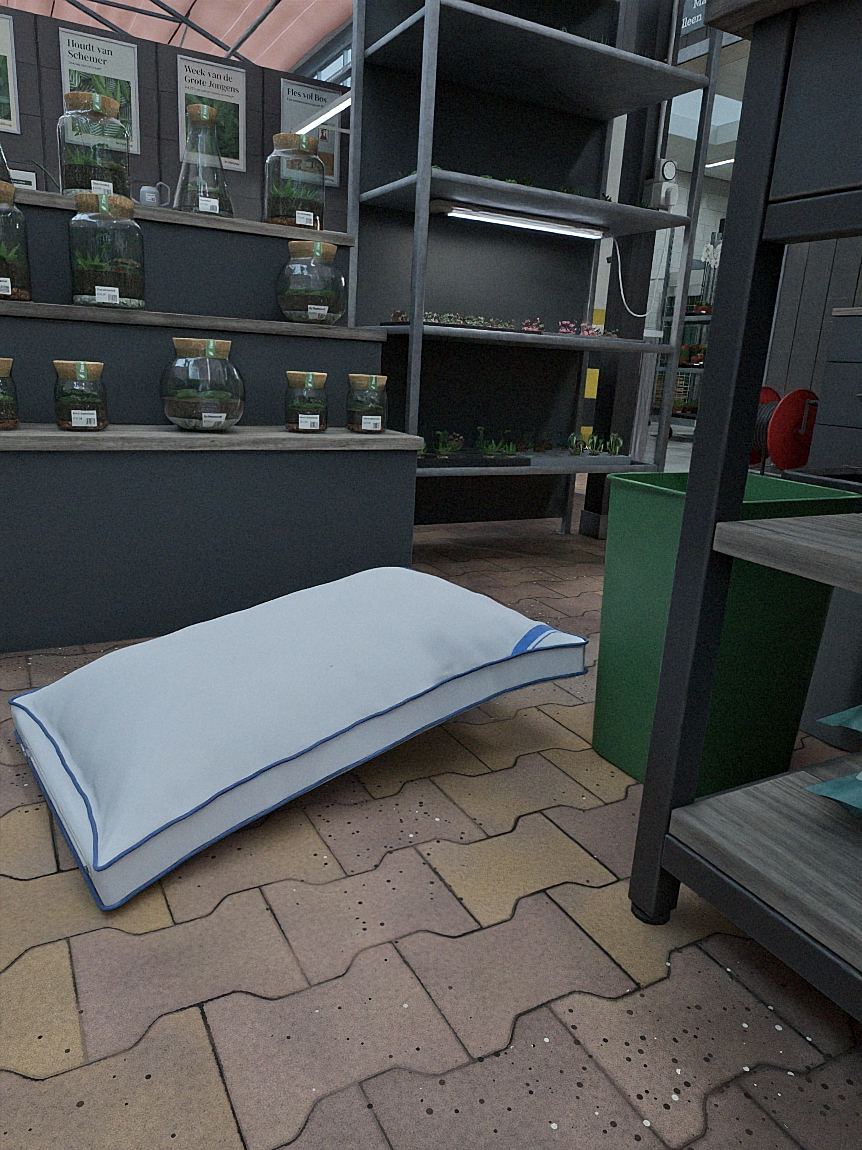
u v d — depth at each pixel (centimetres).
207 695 99.5
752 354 71.8
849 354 324.1
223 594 169.7
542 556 255.1
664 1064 70.0
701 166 224.6
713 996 78.0
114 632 160.8
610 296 270.8
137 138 730.1
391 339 240.7
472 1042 71.1
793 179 65.4
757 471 385.2
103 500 153.2
